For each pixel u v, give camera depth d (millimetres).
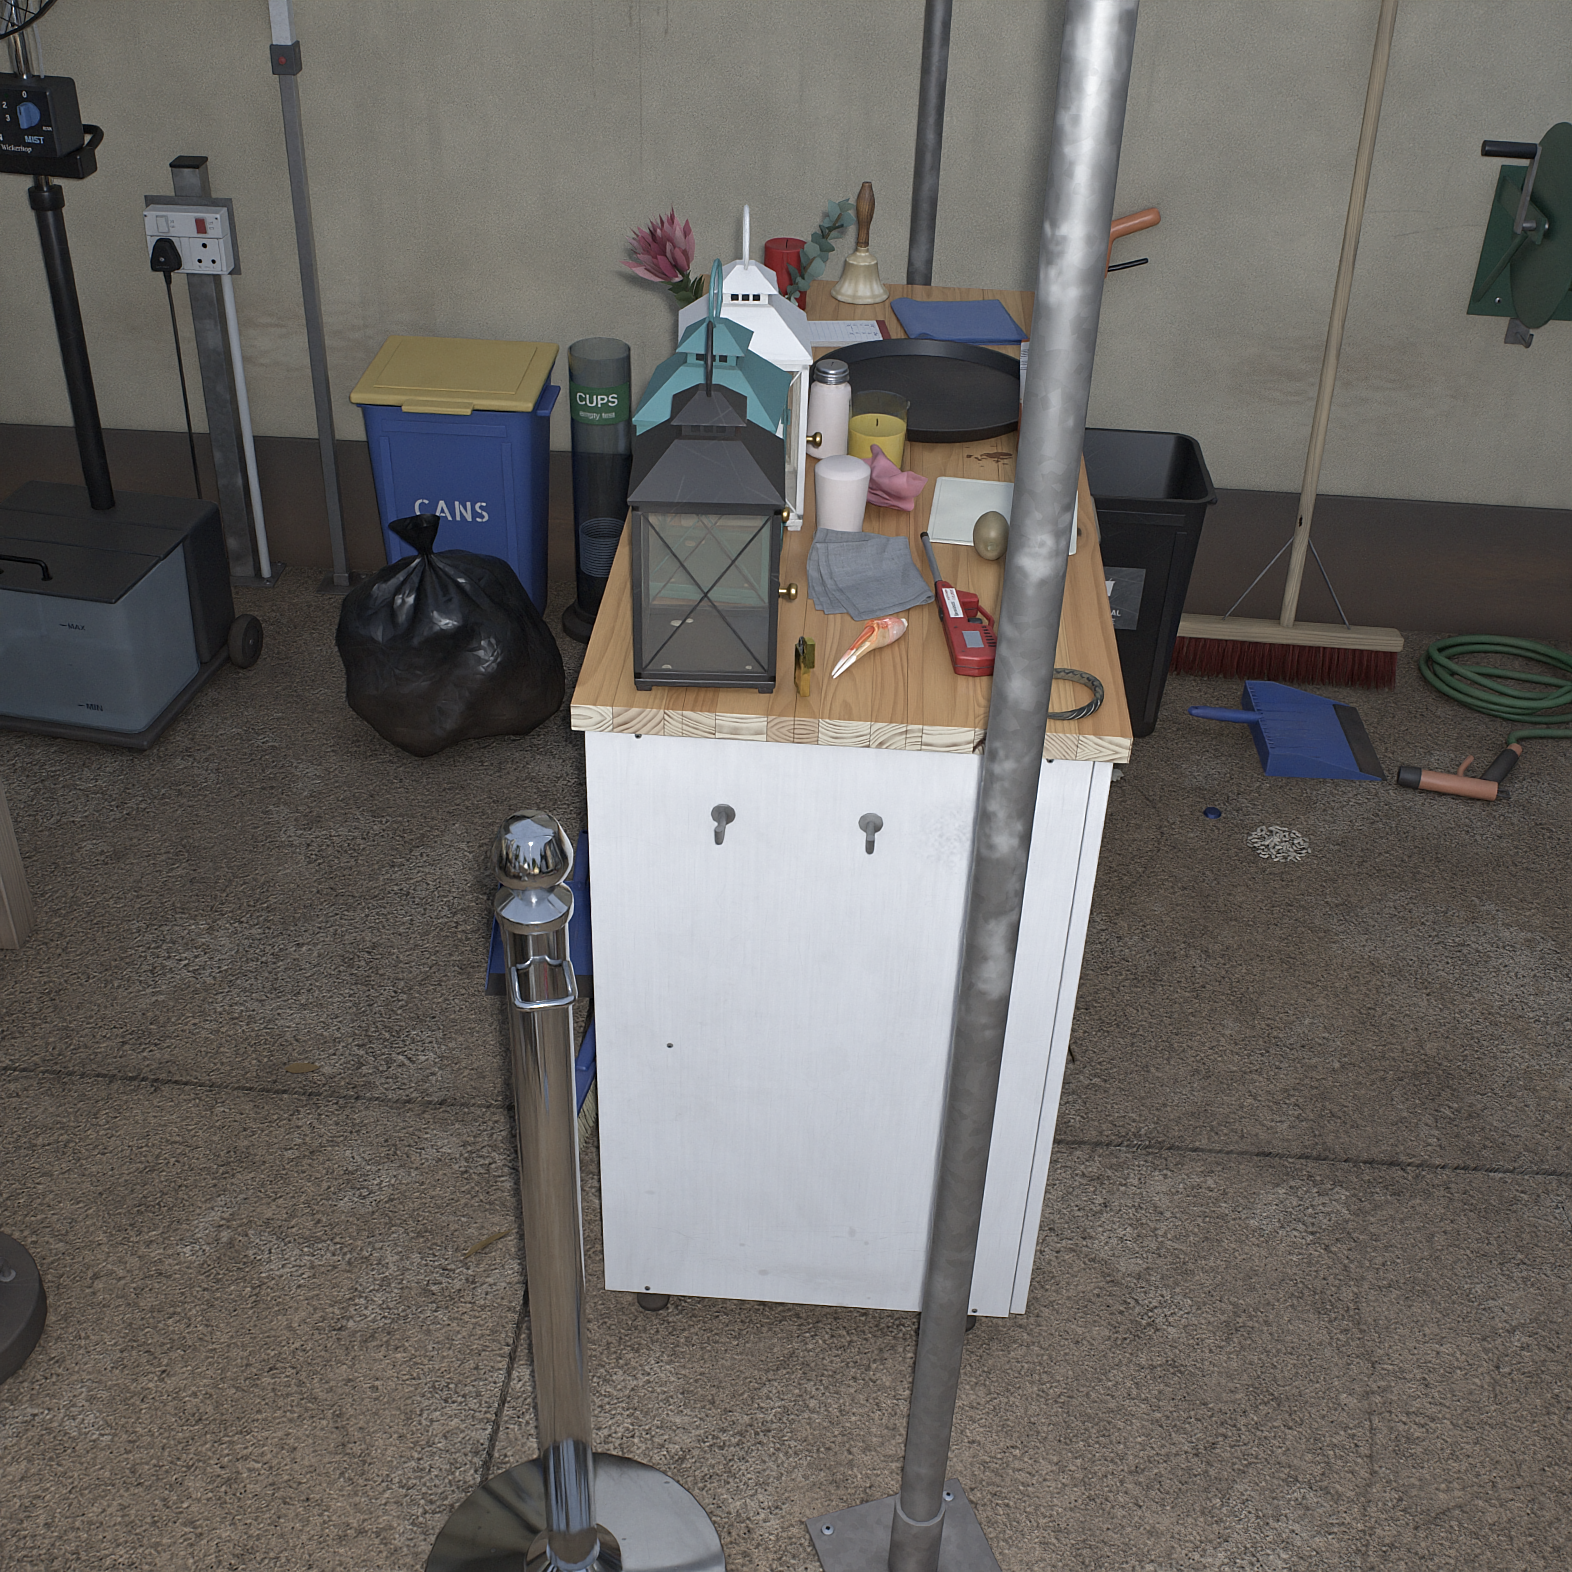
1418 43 3055
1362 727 3356
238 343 3410
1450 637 3649
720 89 3171
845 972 1852
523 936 1379
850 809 1740
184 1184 2350
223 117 3246
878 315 2536
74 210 3357
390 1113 2469
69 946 2731
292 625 3539
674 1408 2095
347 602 3085
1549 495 3497
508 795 3092
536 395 3190
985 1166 1576
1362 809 3139
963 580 1901
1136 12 1052
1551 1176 2438
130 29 3168
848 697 1704
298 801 3058
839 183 3250
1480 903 2930
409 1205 2335
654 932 1838
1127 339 3378
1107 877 2957
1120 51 1055
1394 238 3242
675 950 1850
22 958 2704
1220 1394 2134
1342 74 3092
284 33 3070
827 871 1783
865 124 3189
